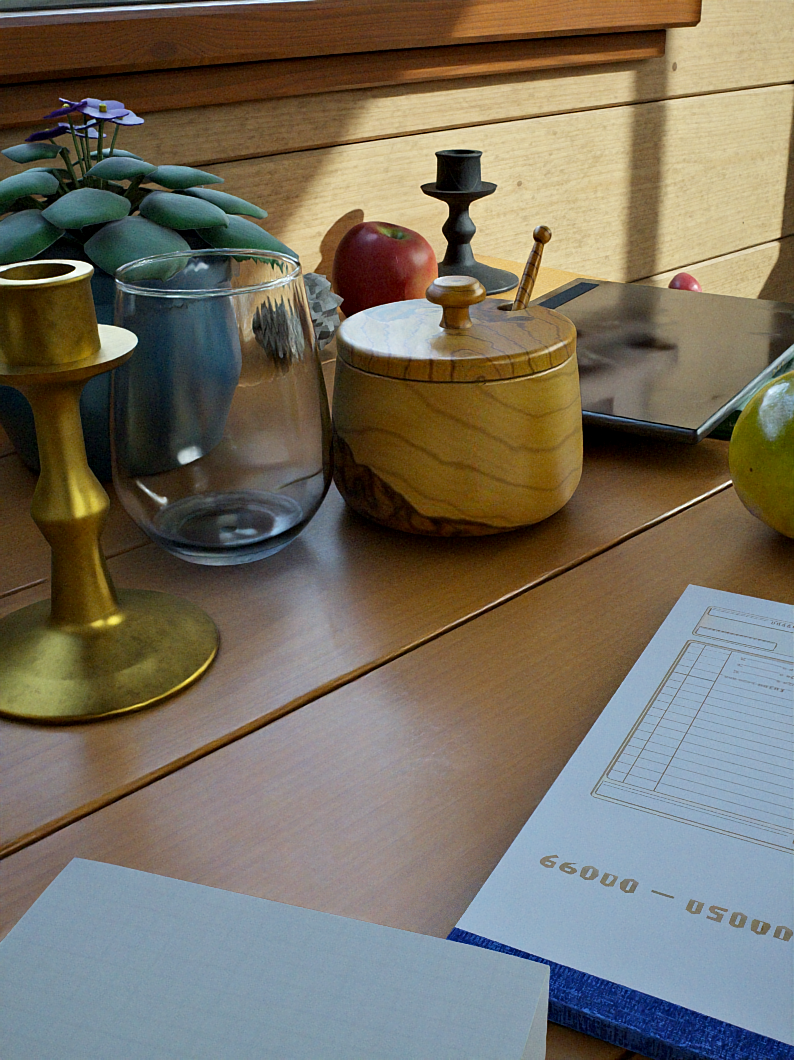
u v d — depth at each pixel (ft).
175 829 1.113
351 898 1.026
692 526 1.681
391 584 1.545
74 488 1.288
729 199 4.096
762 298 4.434
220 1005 0.700
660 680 1.282
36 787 1.175
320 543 1.659
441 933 0.986
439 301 1.624
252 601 1.512
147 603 1.443
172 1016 0.693
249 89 2.599
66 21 2.191
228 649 1.407
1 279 1.189
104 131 2.448
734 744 1.175
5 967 0.728
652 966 0.917
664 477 1.842
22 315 1.183
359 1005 0.699
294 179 2.815
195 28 2.374
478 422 1.553
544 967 0.729
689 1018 0.869
